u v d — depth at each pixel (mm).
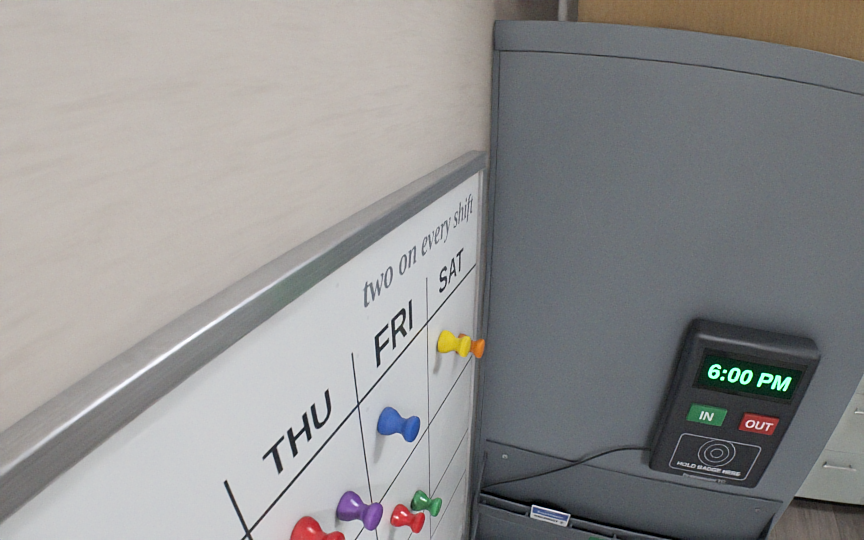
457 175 343
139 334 134
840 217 345
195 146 144
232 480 168
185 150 140
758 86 338
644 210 424
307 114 197
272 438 191
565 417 556
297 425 208
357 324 248
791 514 1671
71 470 102
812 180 346
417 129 303
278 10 165
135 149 122
